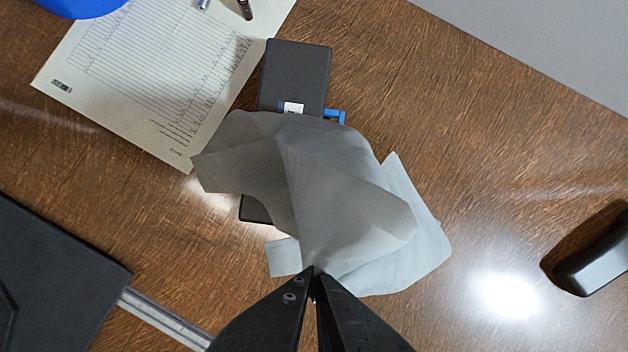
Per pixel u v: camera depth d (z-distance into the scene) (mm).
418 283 415
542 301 417
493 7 393
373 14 454
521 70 450
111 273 383
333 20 452
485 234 424
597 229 428
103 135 427
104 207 417
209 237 416
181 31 445
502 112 443
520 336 411
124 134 427
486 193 430
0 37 438
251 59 443
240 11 450
